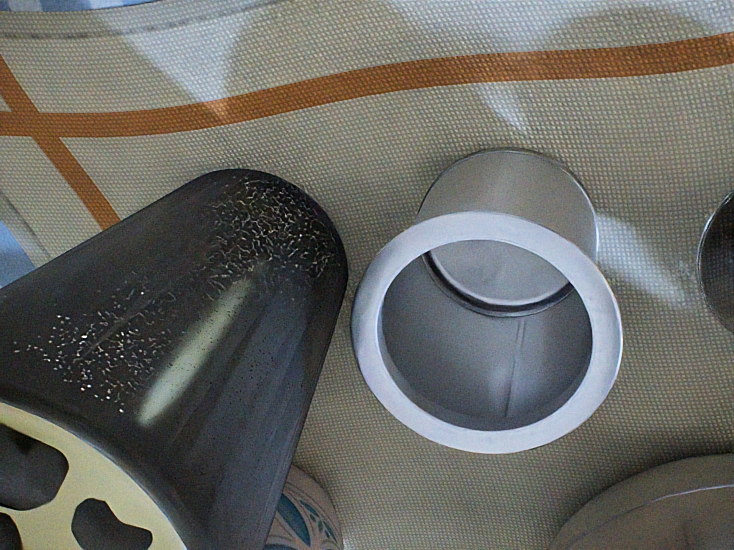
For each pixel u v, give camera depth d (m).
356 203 0.292
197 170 0.298
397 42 0.269
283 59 0.278
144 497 0.160
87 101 0.295
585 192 0.272
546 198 0.245
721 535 0.258
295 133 0.286
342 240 0.298
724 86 0.259
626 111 0.266
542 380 0.249
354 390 0.321
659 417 0.303
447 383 0.253
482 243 0.289
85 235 0.314
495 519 0.332
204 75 0.284
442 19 0.265
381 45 0.271
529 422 0.233
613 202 0.277
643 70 0.261
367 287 0.226
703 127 0.264
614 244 0.283
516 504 0.328
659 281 0.285
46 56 0.291
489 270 0.292
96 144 0.300
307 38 0.274
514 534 0.333
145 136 0.296
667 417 0.302
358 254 0.299
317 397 0.325
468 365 0.264
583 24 0.258
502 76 0.268
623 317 0.292
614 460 0.313
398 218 0.292
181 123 0.292
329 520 0.316
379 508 0.339
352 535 0.347
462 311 0.289
